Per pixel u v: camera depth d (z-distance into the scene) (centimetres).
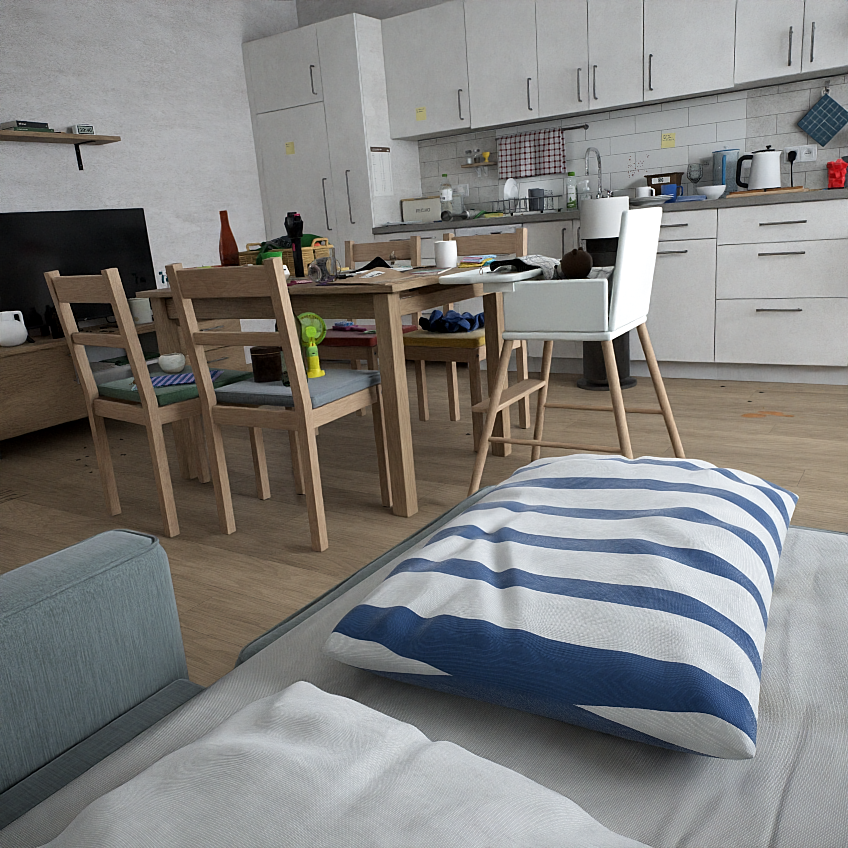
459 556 84.7
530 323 224.4
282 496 276.6
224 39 495.0
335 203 497.8
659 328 402.7
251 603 198.1
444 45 456.4
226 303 269.6
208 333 222.7
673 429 251.9
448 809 46.8
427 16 457.6
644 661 66.2
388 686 80.0
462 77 455.4
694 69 386.1
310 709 60.1
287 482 291.7
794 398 350.7
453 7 447.3
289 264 310.5
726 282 378.5
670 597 72.6
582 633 70.4
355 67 463.0
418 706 76.3
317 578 209.1
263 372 241.8
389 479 254.9
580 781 64.6
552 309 219.6
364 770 51.3
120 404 248.2
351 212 492.6
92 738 76.3
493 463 293.9
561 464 109.1
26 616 72.2
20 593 73.4
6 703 70.9
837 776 63.0
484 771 51.5
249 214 524.3
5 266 369.7
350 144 479.4
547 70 426.7
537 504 98.8
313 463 219.3
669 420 251.1
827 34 352.4
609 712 66.0
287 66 490.4
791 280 362.4
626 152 445.8
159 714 79.2
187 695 82.1
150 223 459.5
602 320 212.8
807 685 74.8
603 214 375.0
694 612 70.6
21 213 374.2
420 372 357.6
